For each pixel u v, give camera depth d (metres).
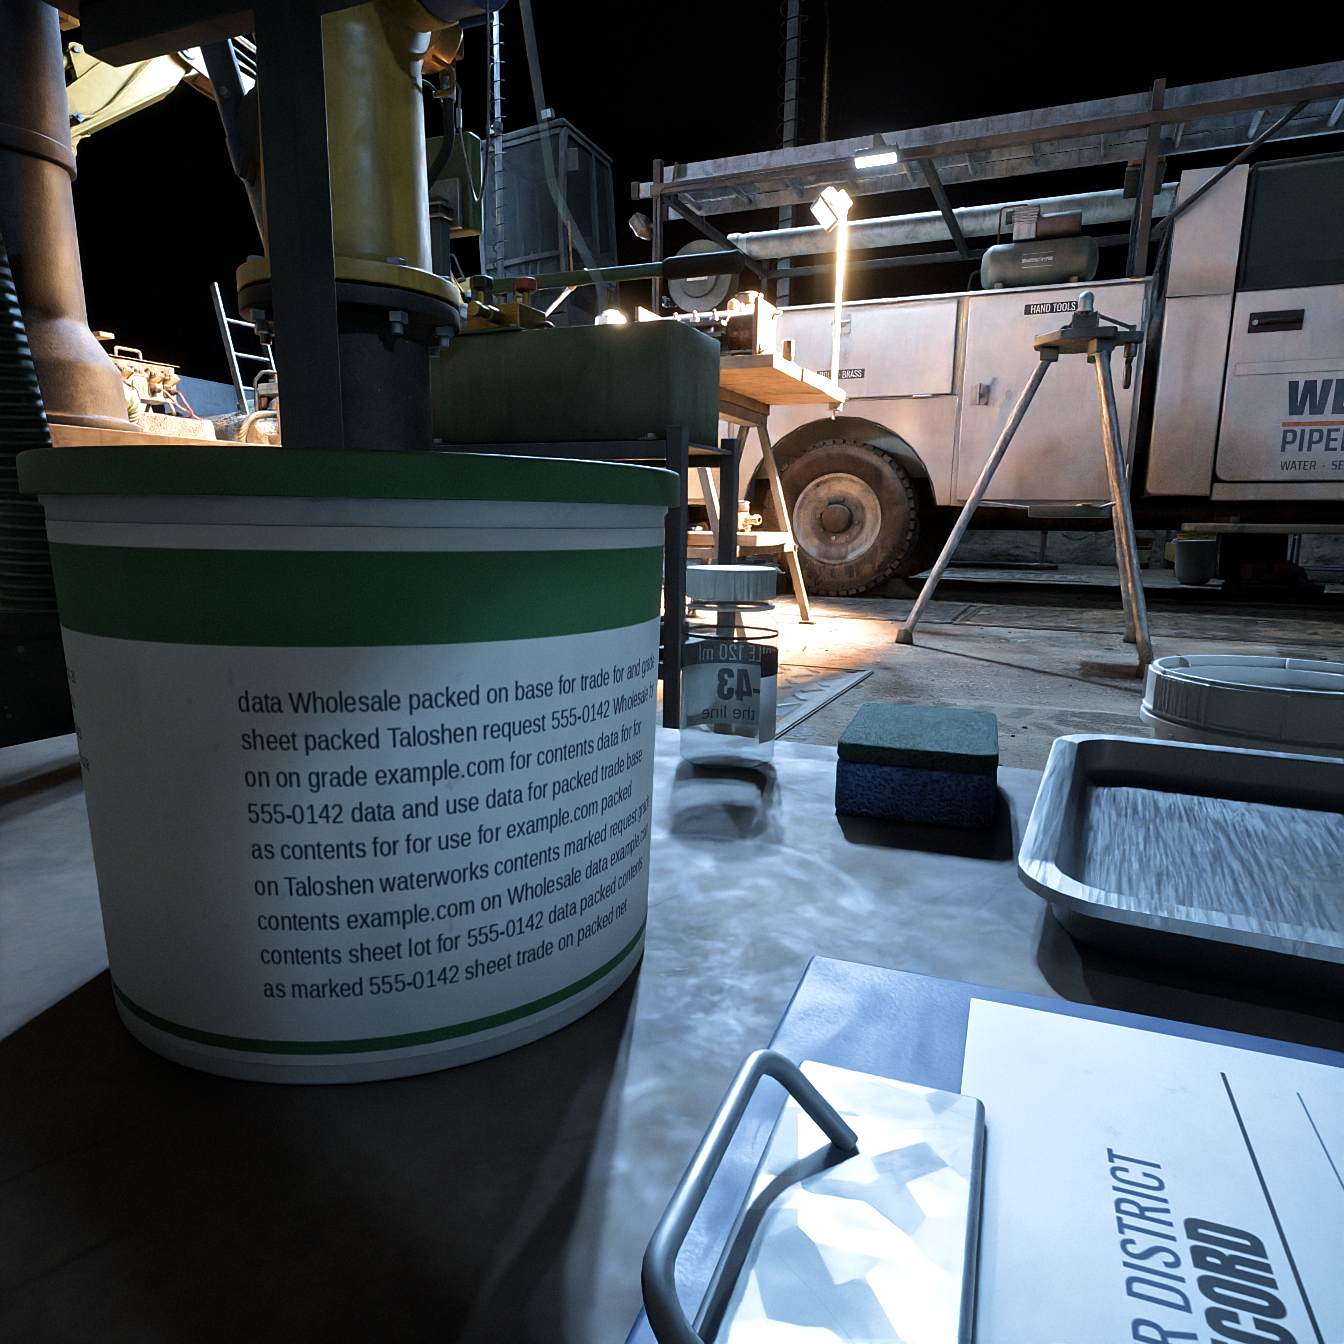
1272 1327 0.138
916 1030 0.218
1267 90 3.900
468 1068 0.208
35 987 0.241
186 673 0.182
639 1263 0.154
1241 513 4.581
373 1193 0.170
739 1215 0.152
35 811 0.380
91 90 6.792
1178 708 0.919
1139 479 4.583
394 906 0.194
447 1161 0.178
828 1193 0.157
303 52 0.591
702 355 1.369
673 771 0.453
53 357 1.410
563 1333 0.141
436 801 0.192
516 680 0.196
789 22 8.212
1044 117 4.261
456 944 0.200
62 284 1.449
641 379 1.302
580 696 0.209
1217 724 0.881
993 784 0.369
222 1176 0.173
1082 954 0.267
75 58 6.732
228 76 1.432
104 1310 0.145
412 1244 0.158
